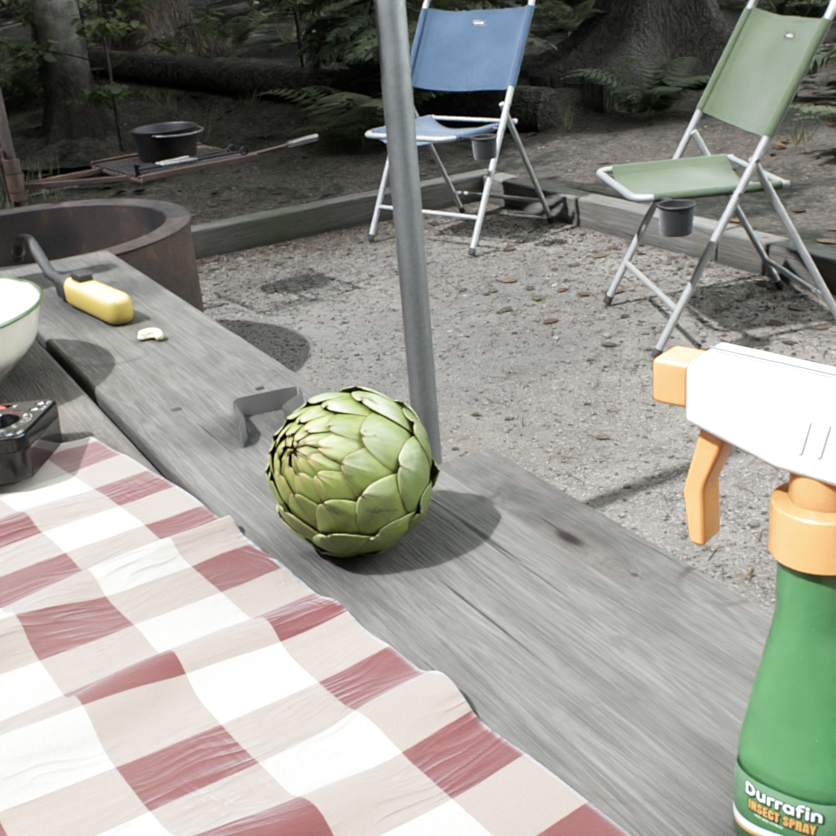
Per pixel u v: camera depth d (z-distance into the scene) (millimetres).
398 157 1803
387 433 598
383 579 615
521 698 511
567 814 440
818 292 3079
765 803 397
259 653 551
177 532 682
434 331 3357
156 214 3144
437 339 3293
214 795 466
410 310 1902
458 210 4815
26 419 773
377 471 590
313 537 608
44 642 576
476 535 652
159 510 711
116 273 1268
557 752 475
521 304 3539
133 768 486
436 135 4226
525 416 2722
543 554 627
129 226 3256
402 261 1873
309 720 506
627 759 468
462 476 1437
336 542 602
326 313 3610
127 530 688
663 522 2193
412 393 1967
